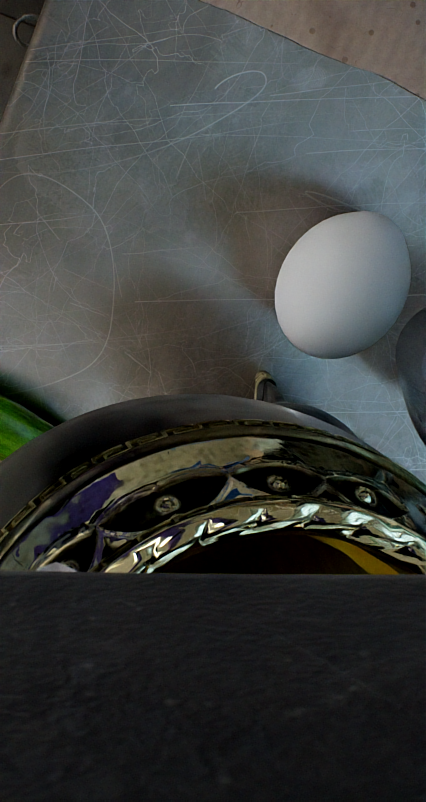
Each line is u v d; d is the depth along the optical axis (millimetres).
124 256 542
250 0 495
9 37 1275
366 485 129
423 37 512
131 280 548
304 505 118
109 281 547
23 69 501
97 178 525
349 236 502
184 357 568
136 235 539
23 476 137
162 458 127
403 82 520
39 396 566
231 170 532
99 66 504
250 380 578
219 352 569
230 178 534
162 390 574
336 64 517
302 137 530
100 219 533
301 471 127
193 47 506
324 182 540
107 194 529
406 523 127
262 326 567
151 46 503
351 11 503
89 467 128
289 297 514
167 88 512
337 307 502
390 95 526
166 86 512
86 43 499
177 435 129
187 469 125
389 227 508
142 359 565
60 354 559
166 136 521
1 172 518
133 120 516
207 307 559
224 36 505
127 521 121
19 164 518
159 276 549
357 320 505
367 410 594
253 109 521
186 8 498
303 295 507
